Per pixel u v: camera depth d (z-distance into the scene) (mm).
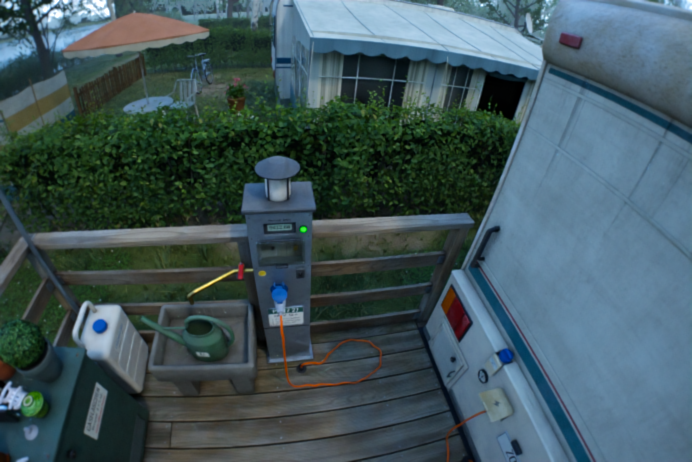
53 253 2610
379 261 1595
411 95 4022
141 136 2348
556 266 1006
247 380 1434
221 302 1568
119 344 1262
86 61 12650
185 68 9694
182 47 9178
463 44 4158
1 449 533
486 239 1360
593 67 730
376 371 1739
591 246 854
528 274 1152
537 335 1086
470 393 1423
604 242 804
